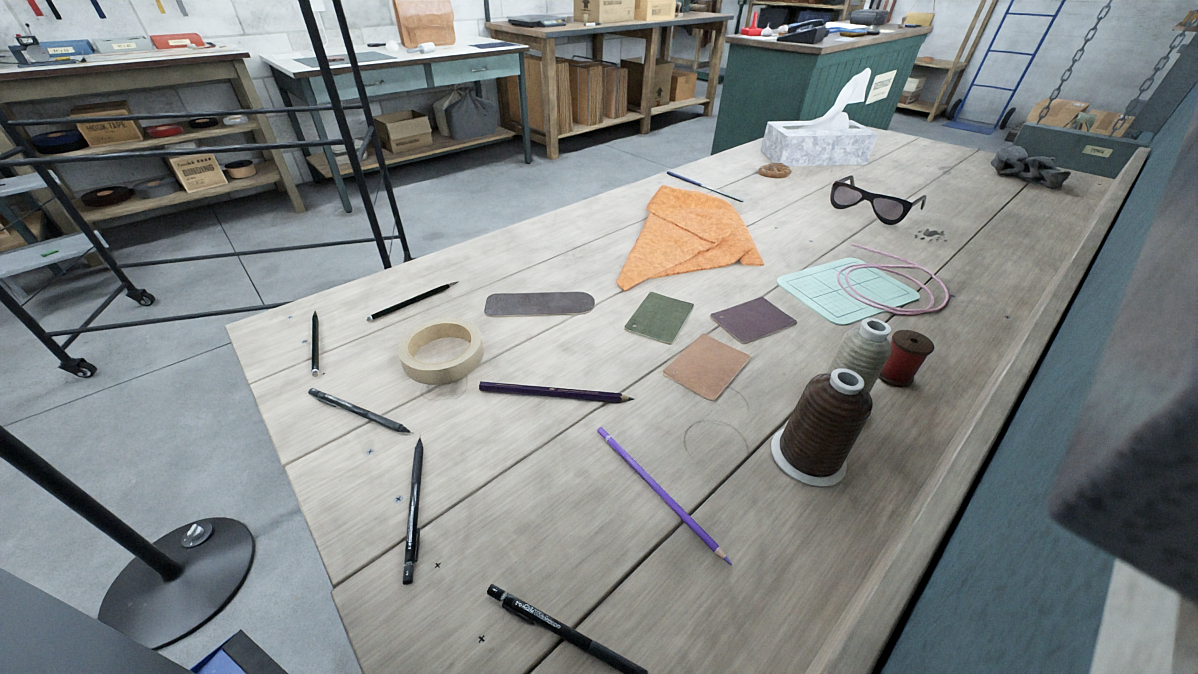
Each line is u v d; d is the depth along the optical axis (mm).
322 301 666
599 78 3659
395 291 687
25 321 1549
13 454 814
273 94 2904
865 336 450
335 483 434
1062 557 157
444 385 536
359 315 640
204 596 1119
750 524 406
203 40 2585
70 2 2225
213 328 1968
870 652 267
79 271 2317
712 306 663
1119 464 81
